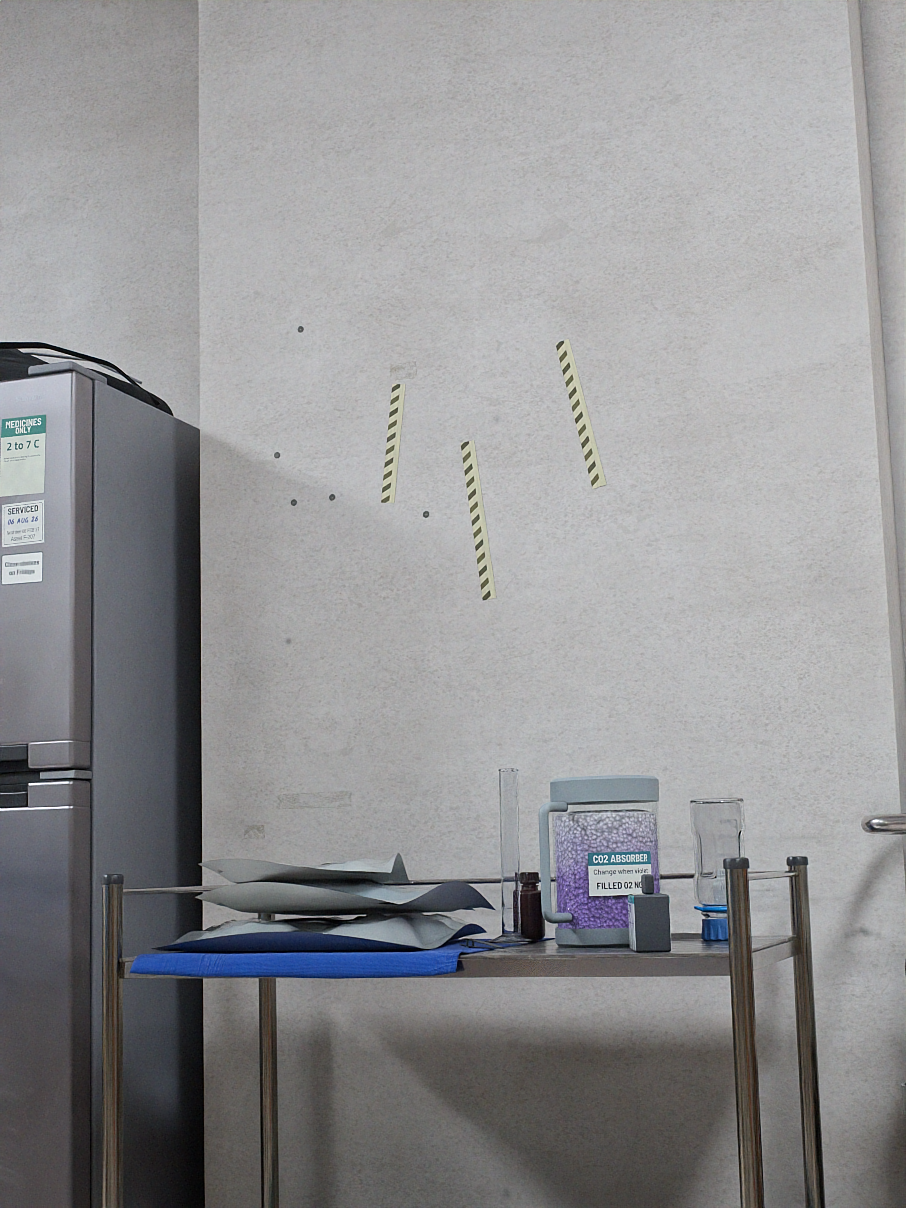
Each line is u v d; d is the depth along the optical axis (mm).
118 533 2594
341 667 2580
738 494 2412
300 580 2622
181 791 2716
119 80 3336
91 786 2479
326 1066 2506
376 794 2535
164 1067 2601
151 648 2661
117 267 3281
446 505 2558
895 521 2533
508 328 2561
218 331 2727
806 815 2323
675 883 2371
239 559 2661
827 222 2420
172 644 2725
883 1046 2251
